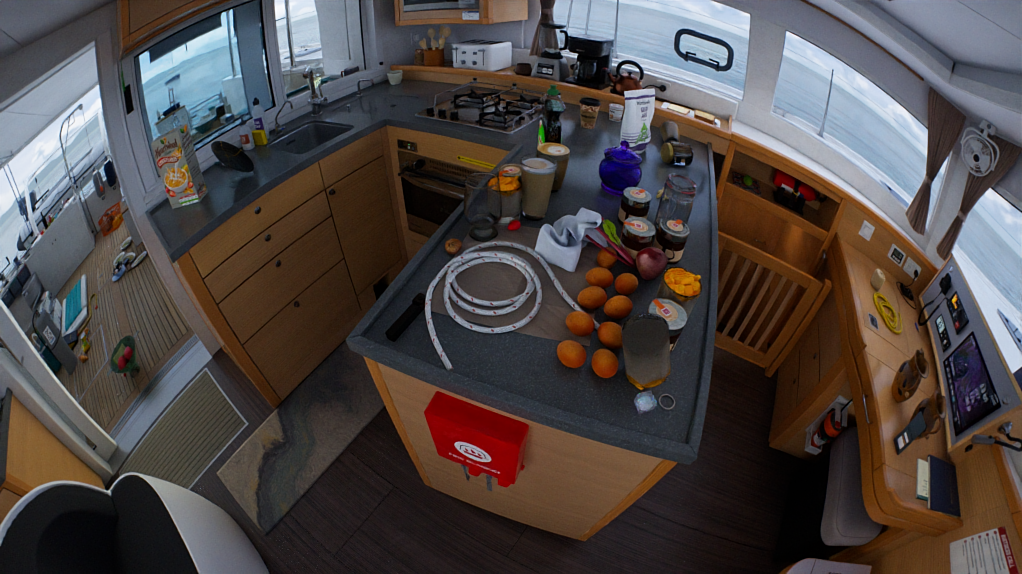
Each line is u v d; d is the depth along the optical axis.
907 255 0.932
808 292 1.275
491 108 1.567
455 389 0.626
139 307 1.973
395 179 1.727
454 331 0.710
